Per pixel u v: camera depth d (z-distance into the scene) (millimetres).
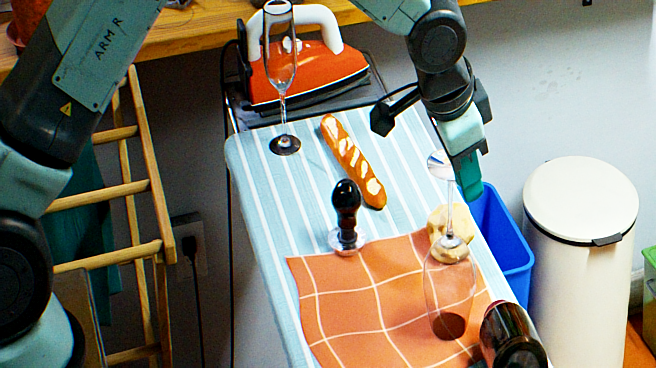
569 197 2735
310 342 1700
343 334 1721
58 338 1160
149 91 2367
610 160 3070
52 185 1095
